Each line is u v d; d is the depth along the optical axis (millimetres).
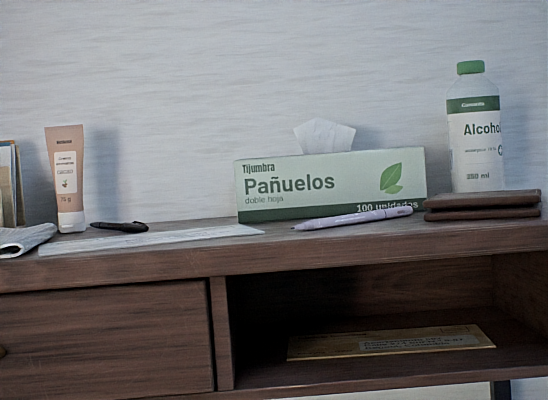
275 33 1100
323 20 1101
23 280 765
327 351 909
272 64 1102
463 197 842
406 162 964
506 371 803
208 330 786
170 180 1107
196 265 769
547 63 1112
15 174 1061
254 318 1084
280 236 807
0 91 1094
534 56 1111
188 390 788
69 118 1099
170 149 1105
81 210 1026
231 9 1097
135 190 1107
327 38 1102
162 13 1095
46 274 766
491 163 1003
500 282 1055
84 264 766
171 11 1095
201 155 1106
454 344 898
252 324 1085
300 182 969
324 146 1023
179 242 821
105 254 770
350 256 773
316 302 1086
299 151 1110
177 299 783
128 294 781
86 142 1101
